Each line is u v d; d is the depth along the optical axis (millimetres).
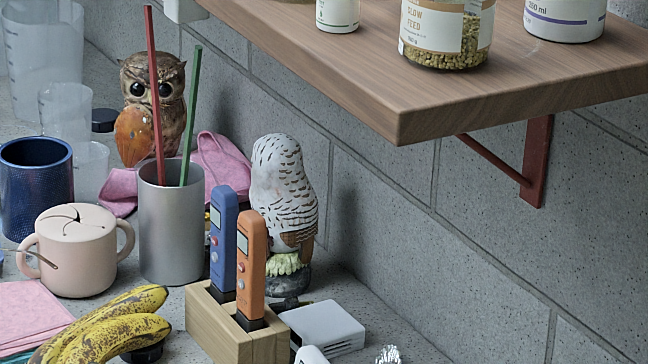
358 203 1645
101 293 1615
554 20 1120
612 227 1259
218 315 1480
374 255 1636
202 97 1967
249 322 1456
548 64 1089
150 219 1600
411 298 1583
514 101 1049
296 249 1616
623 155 1228
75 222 1591
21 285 1586
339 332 1515
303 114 1720
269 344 1458
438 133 1025
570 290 1330
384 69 1067
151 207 1593
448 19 1042
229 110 1900
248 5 1178
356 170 1635
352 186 1650
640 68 1100
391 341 1550
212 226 1488
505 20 1170
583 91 1080
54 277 1585
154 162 1635
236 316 1479
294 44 1114
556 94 1067
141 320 1469
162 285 1515
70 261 1571
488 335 1464
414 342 1550
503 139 1375
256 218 1413
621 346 1281
